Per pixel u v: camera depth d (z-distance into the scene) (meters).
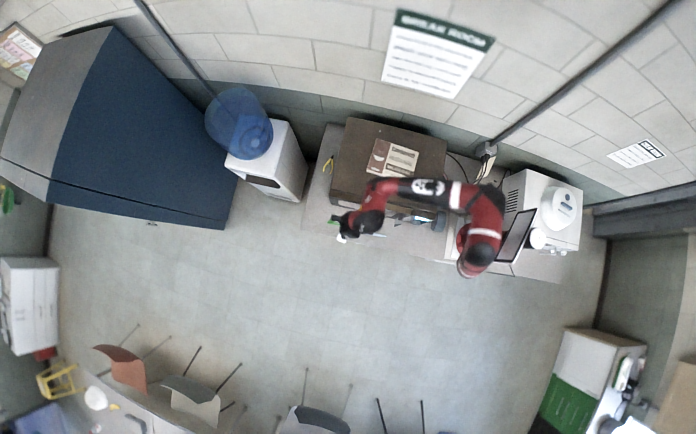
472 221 0.831
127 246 2.387
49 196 0.619
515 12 0.524
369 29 0.772
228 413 2.204
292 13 0.752
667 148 0.641
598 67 0.527
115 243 2.389
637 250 1.896
